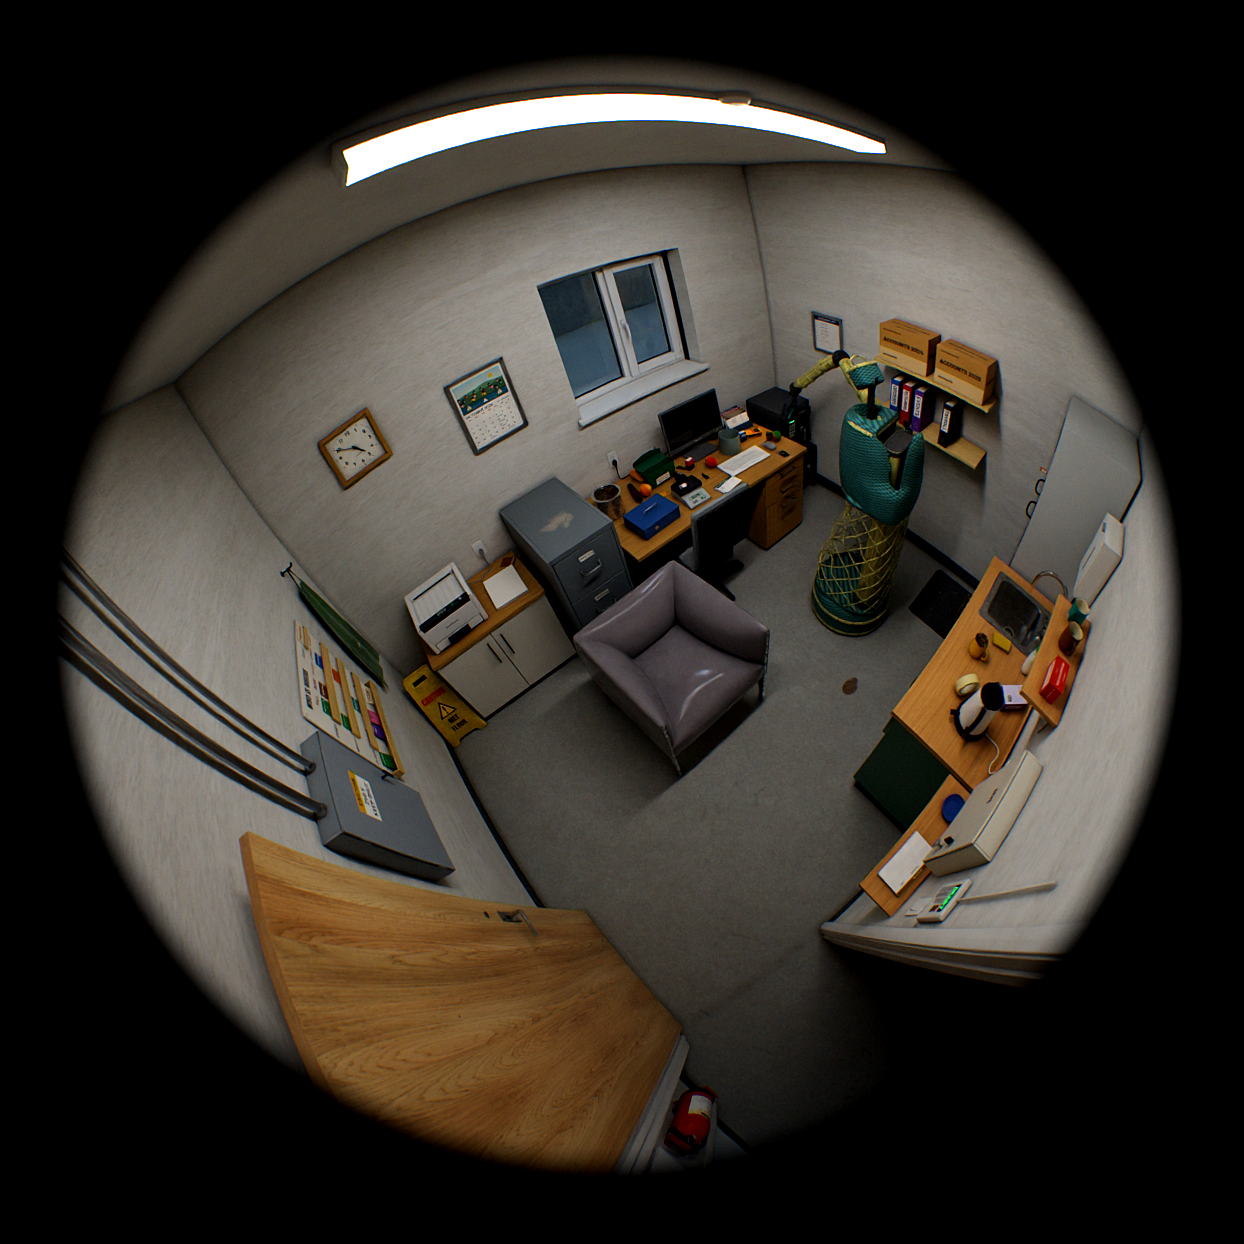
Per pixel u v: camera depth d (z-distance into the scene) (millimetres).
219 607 1009
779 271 2339
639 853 2222
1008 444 1720
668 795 2398
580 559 2328
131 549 598
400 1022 445
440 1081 370
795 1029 1342
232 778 700
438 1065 406
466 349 1892
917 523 2852
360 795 1139
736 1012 1504
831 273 2014
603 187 1564
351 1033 335
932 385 1949
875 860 1830
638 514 2584
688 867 2113
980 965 397
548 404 2372
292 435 1588
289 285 1077
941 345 1566
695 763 2478
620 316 2373
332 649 1890
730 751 2469
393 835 1157
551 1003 931
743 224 2096
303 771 1053
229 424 1312
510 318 1906
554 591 2577
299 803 878
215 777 637
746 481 2697
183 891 351
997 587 1625
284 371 1368
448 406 2040
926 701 1456
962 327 1513
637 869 2166
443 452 2186
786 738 2425
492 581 2665
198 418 1169
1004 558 2193
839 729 2361
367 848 1014
